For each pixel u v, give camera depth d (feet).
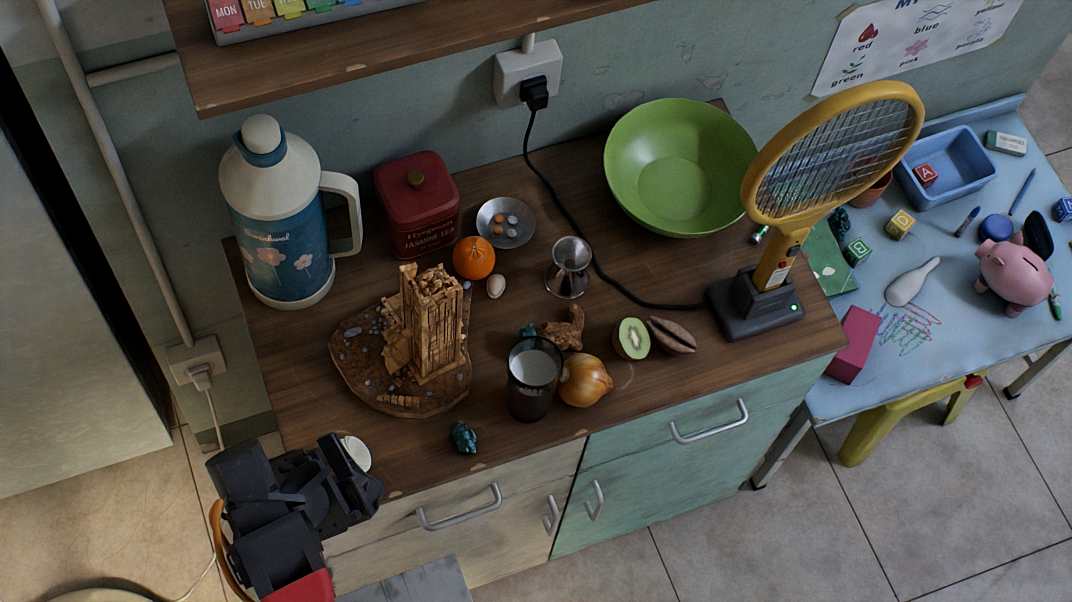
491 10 4.117
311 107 5.199
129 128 4.893
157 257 5.691
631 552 7.898
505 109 5.747
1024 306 7.015
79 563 7.657
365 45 4.024
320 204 5.139
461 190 6.019
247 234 5.105
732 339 5.706
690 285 5.866
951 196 7.300
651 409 5.580
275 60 3.976
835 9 6.024
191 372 6.612
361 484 4.479
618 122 5.952
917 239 7.282
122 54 4.512
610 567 7.847
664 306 5.788
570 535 7.221
